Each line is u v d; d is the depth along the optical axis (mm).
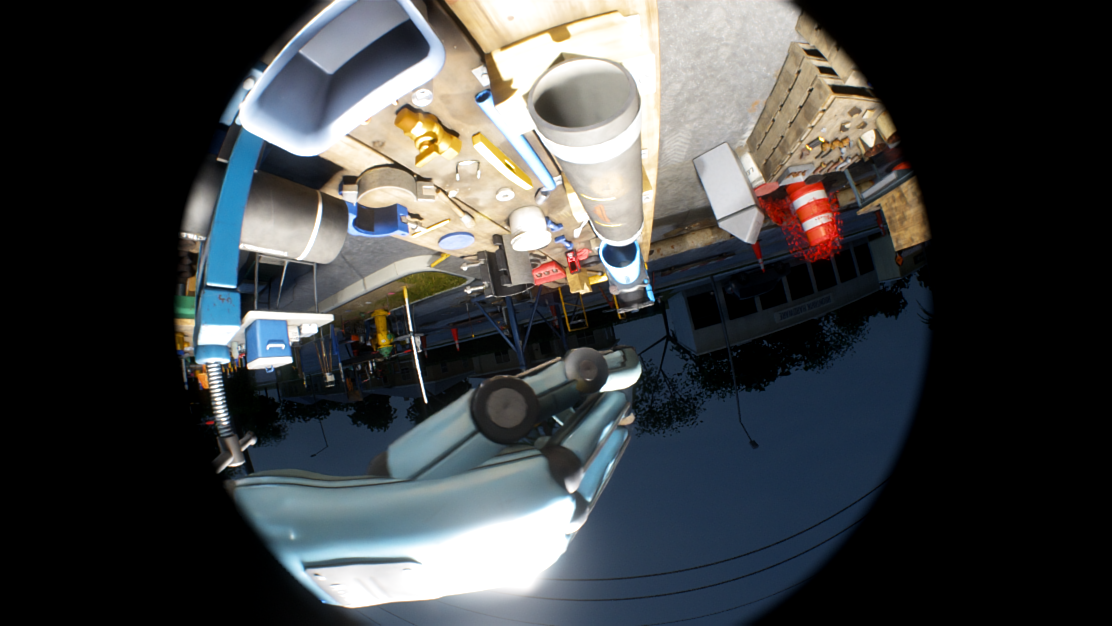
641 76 272
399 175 484
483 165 587
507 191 703
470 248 1067
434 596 57
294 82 173
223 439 146
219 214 140
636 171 375
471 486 69
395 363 9195
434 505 62
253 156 175
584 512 88
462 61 308
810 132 1091
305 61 177
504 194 735
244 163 164
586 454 92
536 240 934
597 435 102
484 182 656
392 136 410
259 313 1126
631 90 241
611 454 120
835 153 1312
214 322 131
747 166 2156
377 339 4218
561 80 288
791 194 2840
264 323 1168
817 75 747
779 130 1388
